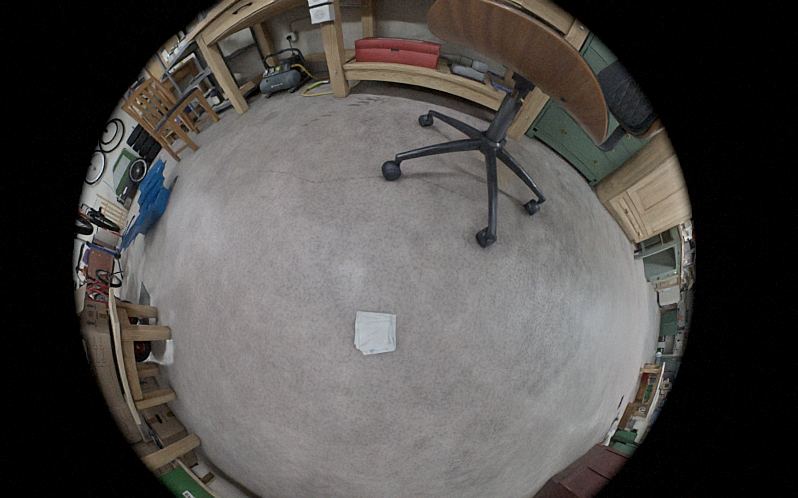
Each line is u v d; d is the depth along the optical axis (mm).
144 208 432
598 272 472
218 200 522
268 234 485
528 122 476
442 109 642
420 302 448
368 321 425
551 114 417
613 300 435
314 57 627
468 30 70
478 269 468
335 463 323
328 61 431
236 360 394
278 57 584
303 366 405
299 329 427
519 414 357
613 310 422
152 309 357
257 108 697
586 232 518
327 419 369
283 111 653
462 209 508
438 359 415
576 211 541
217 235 486
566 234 506
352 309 442
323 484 285
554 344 411
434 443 350
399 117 610
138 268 439
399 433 362
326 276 459
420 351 420
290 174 535
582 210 548
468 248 481
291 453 321
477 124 625
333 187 519
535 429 327
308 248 475
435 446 346
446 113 633
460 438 350
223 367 383
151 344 340
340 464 323
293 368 402
